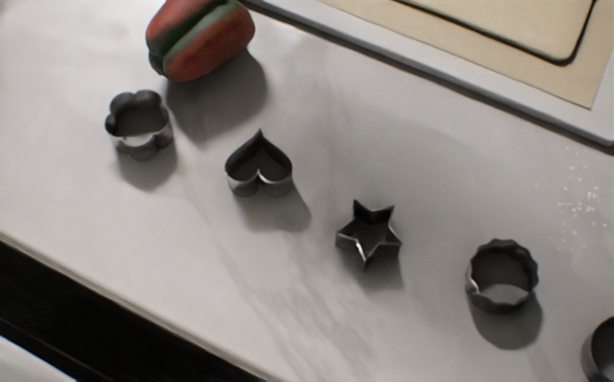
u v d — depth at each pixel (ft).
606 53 2.568
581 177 2.463
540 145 2.502
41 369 1.373
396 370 2.267
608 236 2.396
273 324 2.318
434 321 2.314
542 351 2.280
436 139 2.513
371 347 2.291
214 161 2.497
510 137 2.513
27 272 2.857
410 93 2.570
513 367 2.265
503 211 2.428
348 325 2.314
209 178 2.477
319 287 2.354
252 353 2.289
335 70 2.602
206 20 2.420
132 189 2.468
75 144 2.523
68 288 2.717
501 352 2.281
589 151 2.493
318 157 2.497
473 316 2.318
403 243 2.397
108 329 3.054
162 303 2.343
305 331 2.309
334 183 2.466
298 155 2.500
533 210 2.428
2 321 5.216
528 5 2.608
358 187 2.461
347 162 2.490
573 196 2.442
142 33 2.661
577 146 2.500
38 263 2.596
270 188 2.405
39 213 2.444
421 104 2.556
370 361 2.277
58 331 3.898
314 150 2.505
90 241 2.411
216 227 2.422
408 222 2.420
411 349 2.287
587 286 2.344
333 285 2.355
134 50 2.638
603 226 2.407
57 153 2.513
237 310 2.333
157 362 3.160
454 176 2.469
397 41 2.591
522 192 2.449
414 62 2.574
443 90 2.573
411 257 2.382
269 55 2.625
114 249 2.402
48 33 2.667
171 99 2.573
